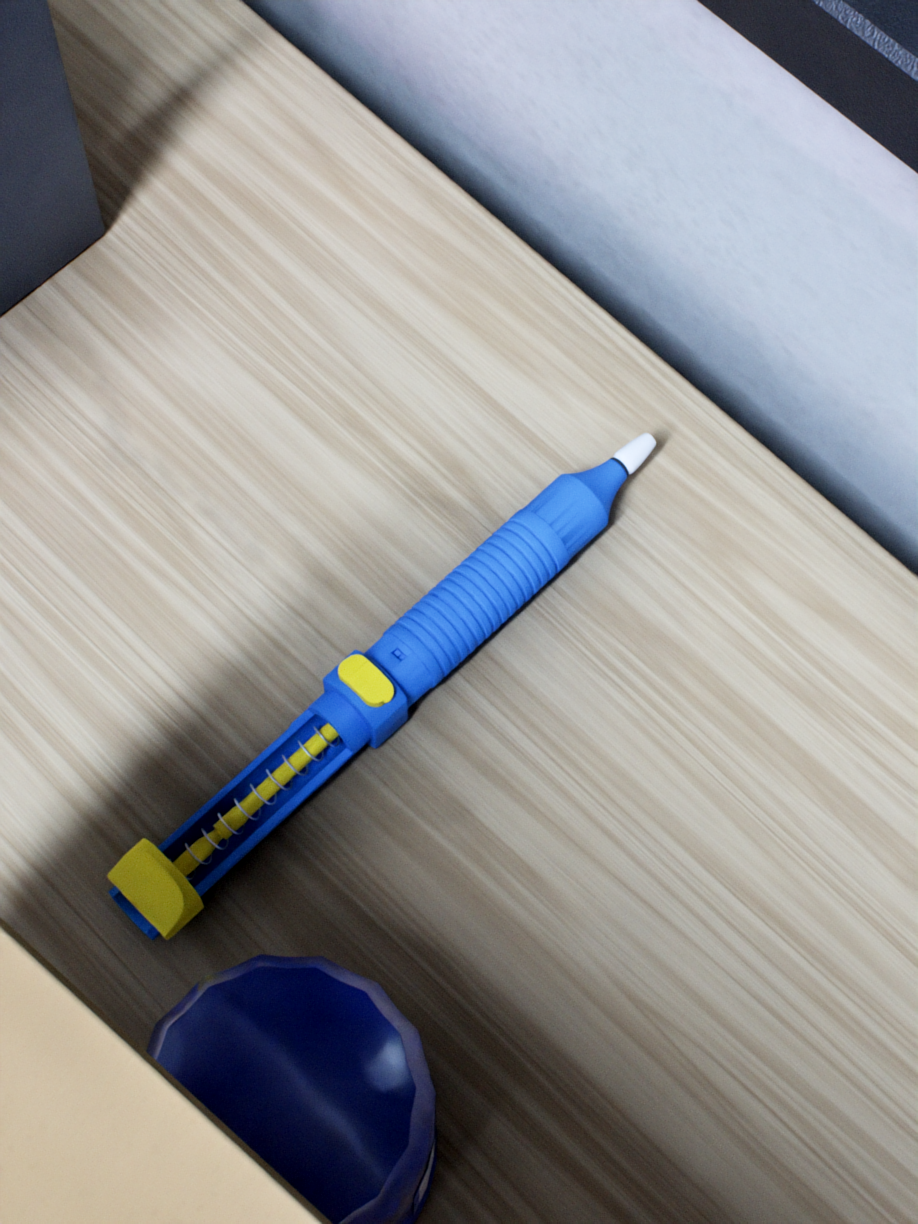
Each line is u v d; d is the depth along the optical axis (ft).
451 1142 1.836
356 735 1.921
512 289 2.192
